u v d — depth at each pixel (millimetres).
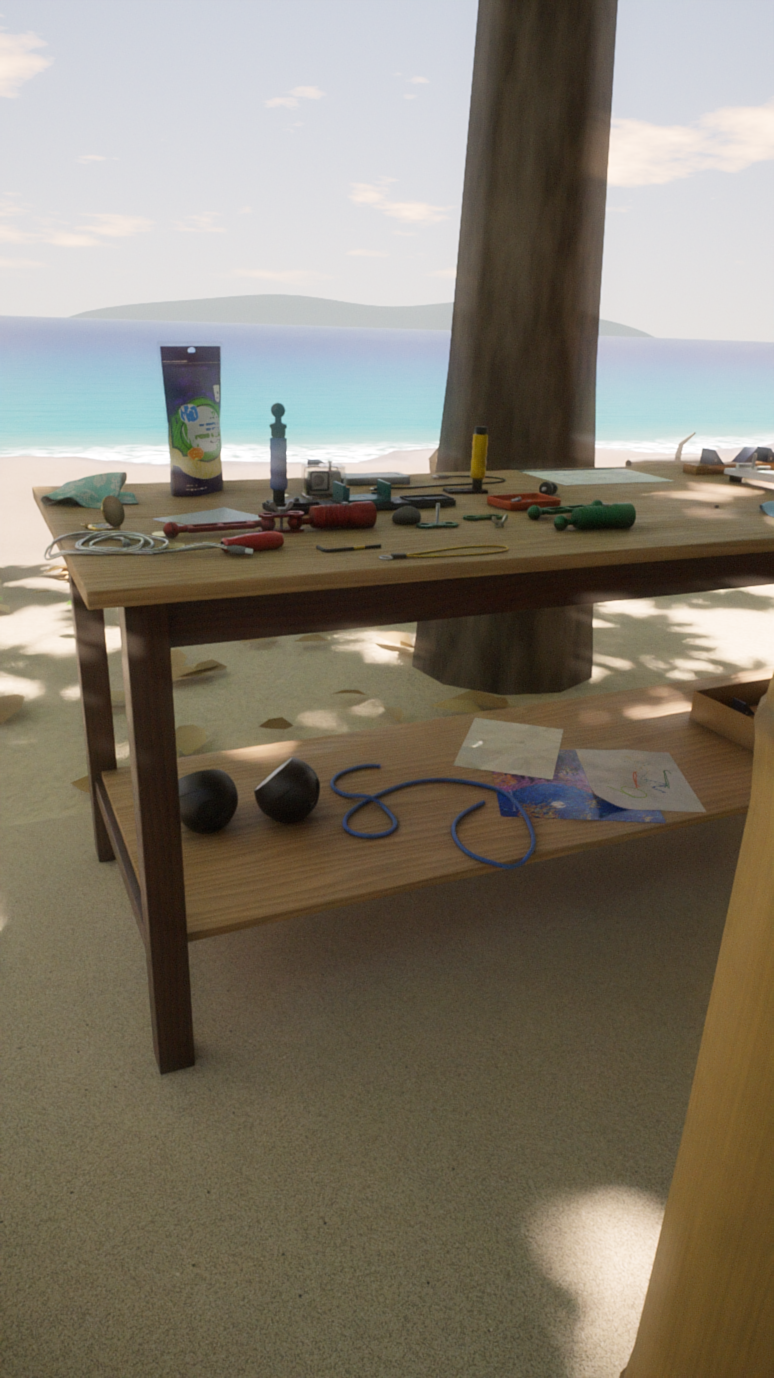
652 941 1797
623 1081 1457
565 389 2755
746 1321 351
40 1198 1230
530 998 1632
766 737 297
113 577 1151
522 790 1895
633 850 2113
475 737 2135
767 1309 344
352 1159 1304
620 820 1792
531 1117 1384
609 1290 1136
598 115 2538
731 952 329
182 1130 1341
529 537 1457
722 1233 348
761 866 305
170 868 1309
